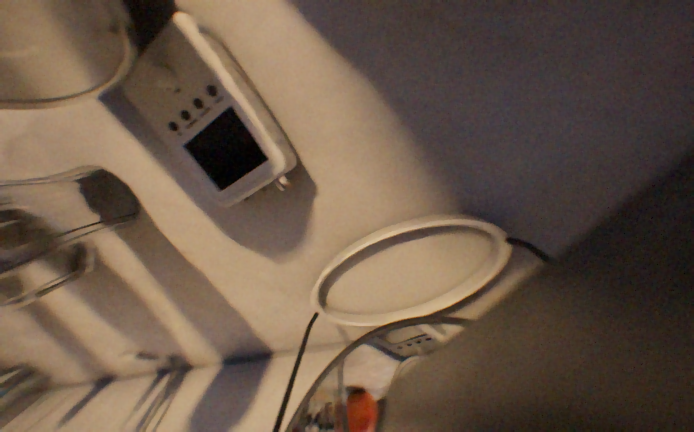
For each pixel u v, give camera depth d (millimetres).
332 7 119
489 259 159
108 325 294
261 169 142
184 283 235
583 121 125
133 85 131
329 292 199
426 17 115
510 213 153
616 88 116
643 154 127
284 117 147
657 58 109
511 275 174
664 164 128
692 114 116
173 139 142
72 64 107
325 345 243
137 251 224
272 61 134
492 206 153
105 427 272
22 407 403
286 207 177
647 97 116
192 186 181
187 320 263
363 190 161
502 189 147
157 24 134
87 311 287
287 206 176
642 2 102
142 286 248
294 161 151
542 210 149
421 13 115
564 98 121
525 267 169
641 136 124
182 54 120
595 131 126
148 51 122
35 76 102
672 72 111
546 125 128
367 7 117
